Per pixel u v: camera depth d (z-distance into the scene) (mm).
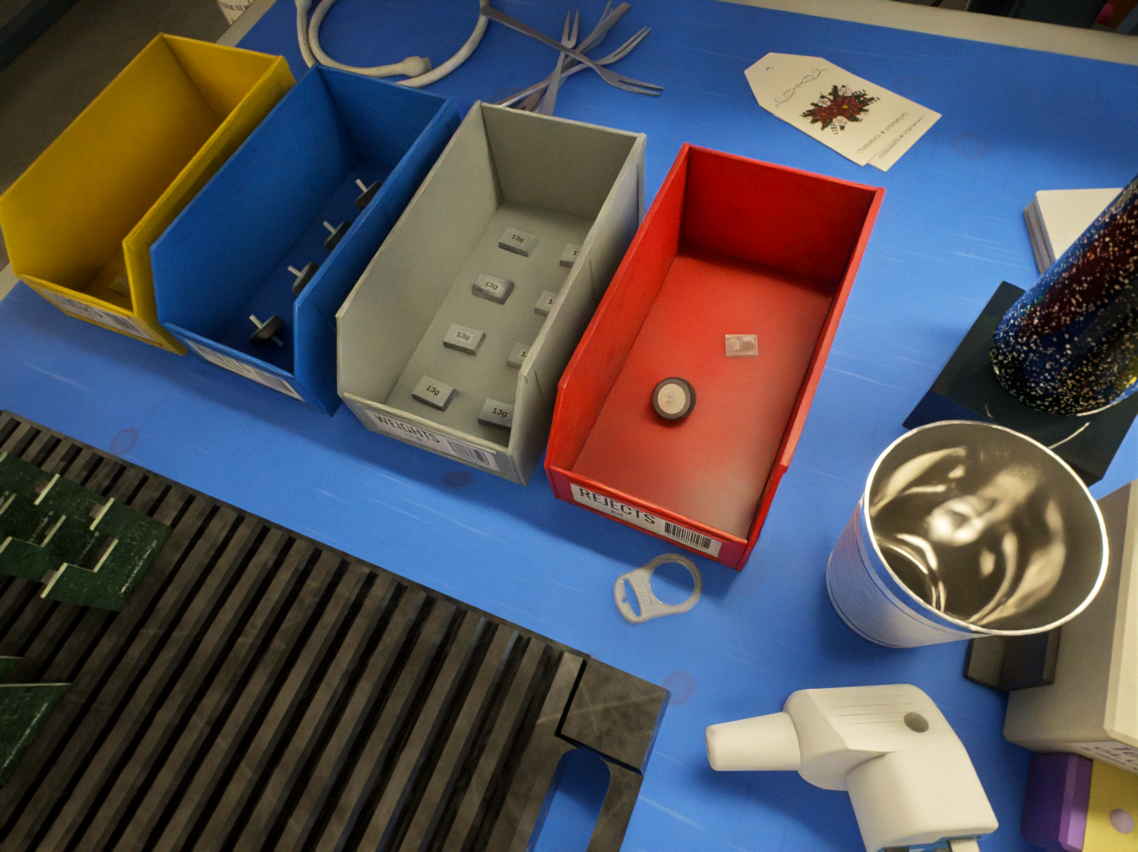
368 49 534
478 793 269
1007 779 276
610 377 362
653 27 509
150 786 285
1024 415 301
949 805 224
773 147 442
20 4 2287
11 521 315
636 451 353
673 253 400
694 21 507
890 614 242
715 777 288
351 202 456
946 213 404
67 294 398
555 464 321
